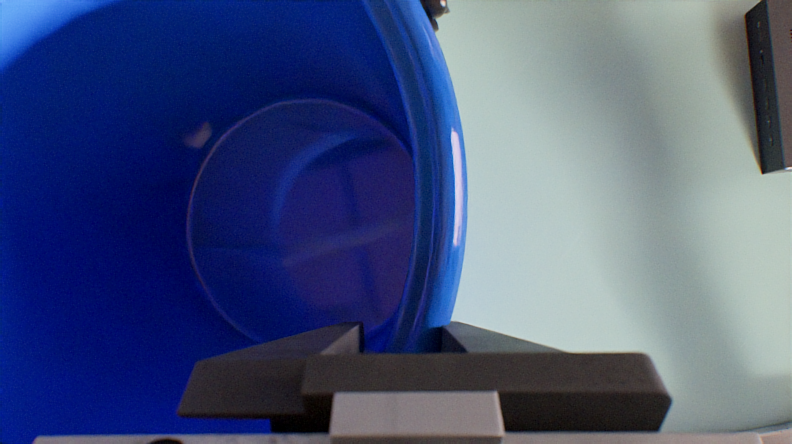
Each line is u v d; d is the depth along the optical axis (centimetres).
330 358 7.8
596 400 7.4
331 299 42.7
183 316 40.2
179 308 40.5
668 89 39.9
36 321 29.0
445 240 15.4
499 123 41.8
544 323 40.7
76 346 30.2
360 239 42.5
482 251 41.7
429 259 15.7
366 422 6.9
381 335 38.1
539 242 41.0
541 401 7.4
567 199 40.8
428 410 7.1
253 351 9.7
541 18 41.5
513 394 7.3
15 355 26.8
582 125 40.8
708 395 38.8
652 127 40.0
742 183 38.9
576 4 41.1
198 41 32.5
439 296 15.4
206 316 42.6
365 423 6.9
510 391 7.3
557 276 40.7
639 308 39.7
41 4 25.1
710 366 38.8
